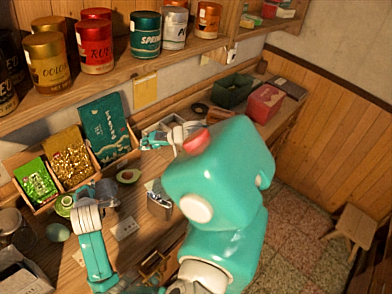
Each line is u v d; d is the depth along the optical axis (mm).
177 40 687
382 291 1030
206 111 1276
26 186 672
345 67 1403
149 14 588
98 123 807
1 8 438
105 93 851
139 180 911
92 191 580
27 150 660
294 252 1699
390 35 1137
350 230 1588
